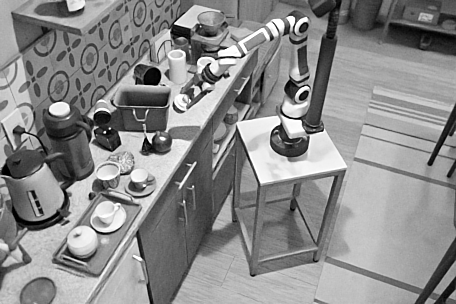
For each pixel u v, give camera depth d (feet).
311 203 8.820
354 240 8.220
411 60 12.352
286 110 5.976
